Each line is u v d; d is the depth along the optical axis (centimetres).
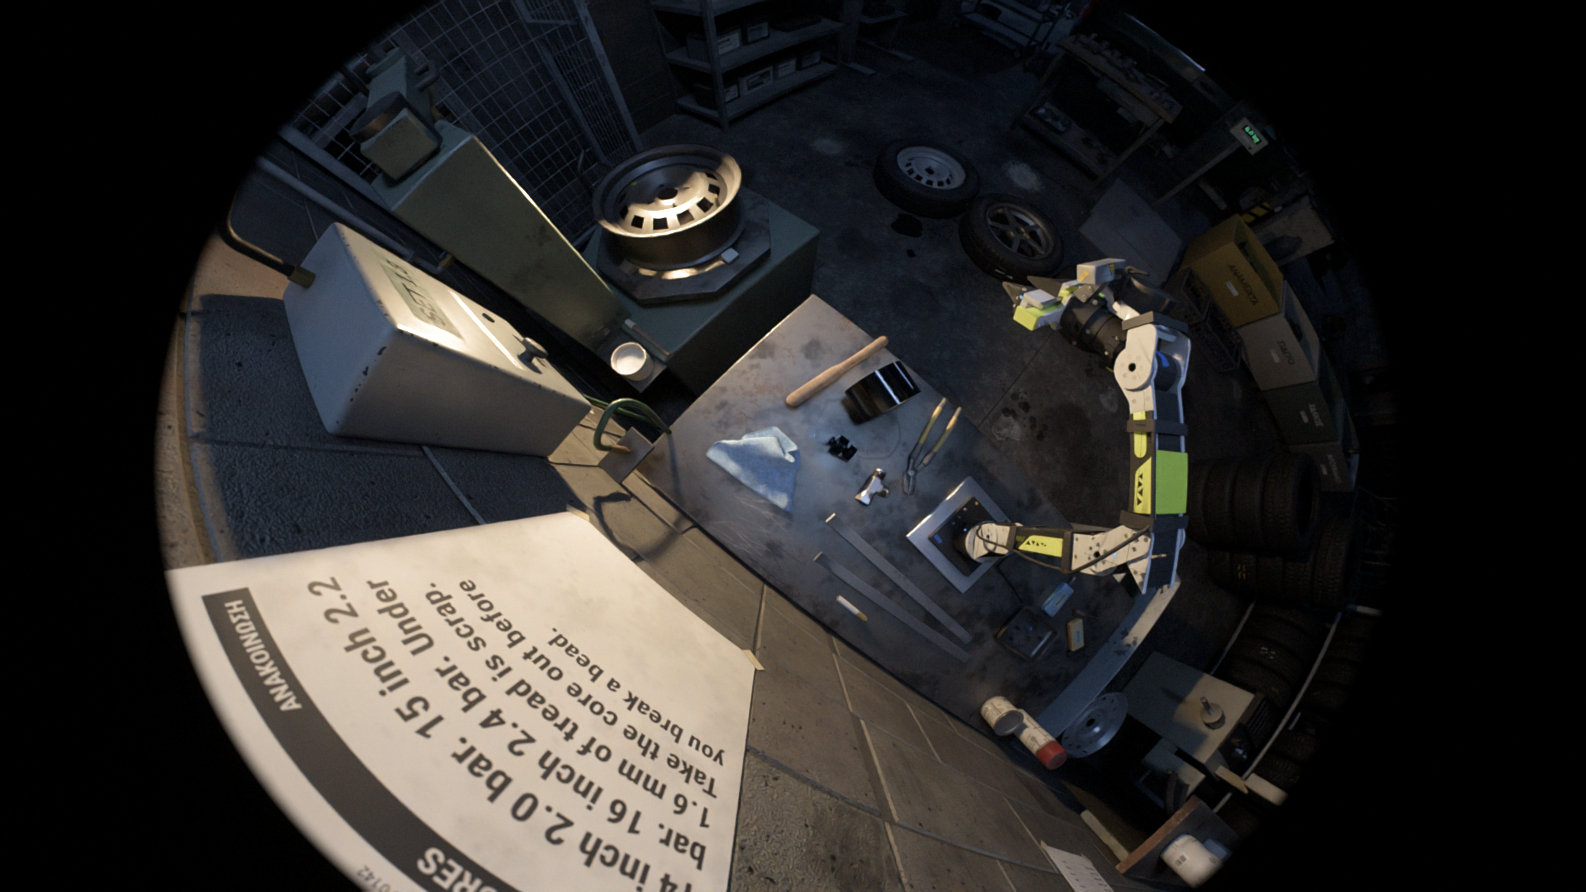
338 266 16.1
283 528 9.7
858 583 73.9
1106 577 74.5
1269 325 124.4
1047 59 182.3
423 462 24.3
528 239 54.0
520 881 6.4
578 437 66.4
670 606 38.4
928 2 157.6
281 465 11.3
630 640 27.9
